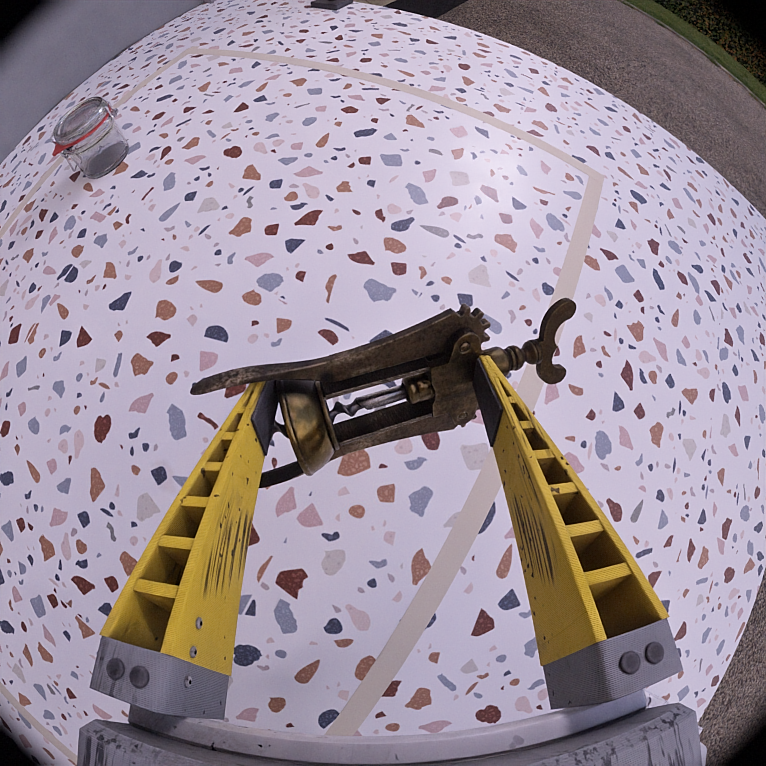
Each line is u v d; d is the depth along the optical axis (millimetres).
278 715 199
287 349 269
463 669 218
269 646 215
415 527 244
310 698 206
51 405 243
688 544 249
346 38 394
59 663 184
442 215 309
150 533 228
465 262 298
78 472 232
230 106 339
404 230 302
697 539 250
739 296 328
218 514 79
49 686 173
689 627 228
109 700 182
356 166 319
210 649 62
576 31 1837
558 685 57
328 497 245
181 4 413
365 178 315
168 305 272
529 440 101
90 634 198
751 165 1660
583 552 76
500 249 304
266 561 231
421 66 379
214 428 251
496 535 246
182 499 79
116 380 254
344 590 230
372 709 206
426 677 216
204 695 53
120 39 372
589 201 333
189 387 257
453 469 256
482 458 259
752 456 275
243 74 359
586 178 343
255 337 270
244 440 100
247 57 372
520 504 92
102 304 269
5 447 228
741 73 2861
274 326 273
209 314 272
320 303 280
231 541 84
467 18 1662
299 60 371
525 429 98
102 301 269
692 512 257
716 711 725
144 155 315
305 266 287
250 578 227
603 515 71
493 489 253
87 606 205
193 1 428
